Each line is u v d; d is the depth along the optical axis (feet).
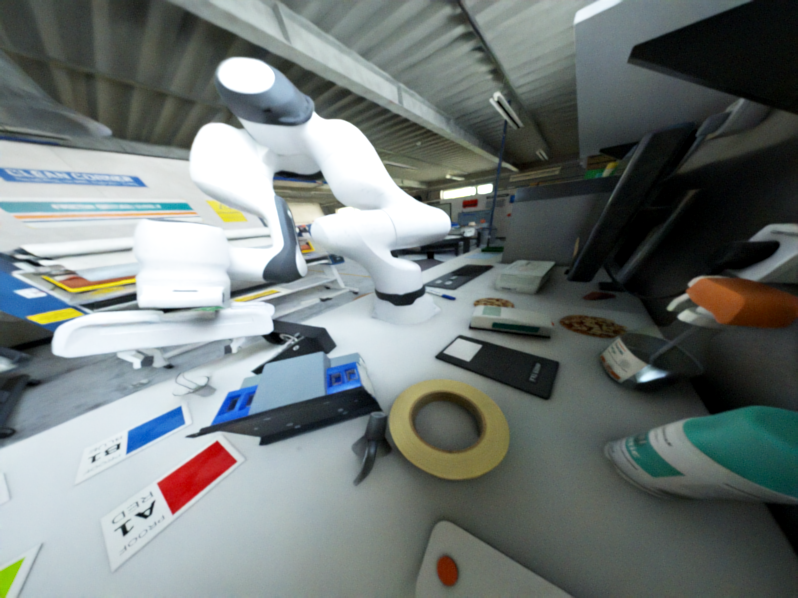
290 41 5.447
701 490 0.442
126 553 0.540
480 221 20.180
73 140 9.958
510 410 0.839
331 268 7.813
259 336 5.724
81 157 5.833
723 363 0.841
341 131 1.037
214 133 1.009
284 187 26.197
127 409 1.021
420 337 1.414
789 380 0.626
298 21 5.488
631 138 2.205
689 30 0.803
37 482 0.732
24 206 5.468
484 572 0.441
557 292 1.952
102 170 6.150
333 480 0.660
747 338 0.794
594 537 0.501
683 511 0.529
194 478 0.696
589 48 0.874
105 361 5.167
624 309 1.538
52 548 0.565
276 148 1.136
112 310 7.226
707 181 1.565
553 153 21.529
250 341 5.500
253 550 0.529
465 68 8.077
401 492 0.616
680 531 0.498
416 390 0.847
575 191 2.190
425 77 8.308
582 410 0.812
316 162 1.197
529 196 2.426
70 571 0.522
